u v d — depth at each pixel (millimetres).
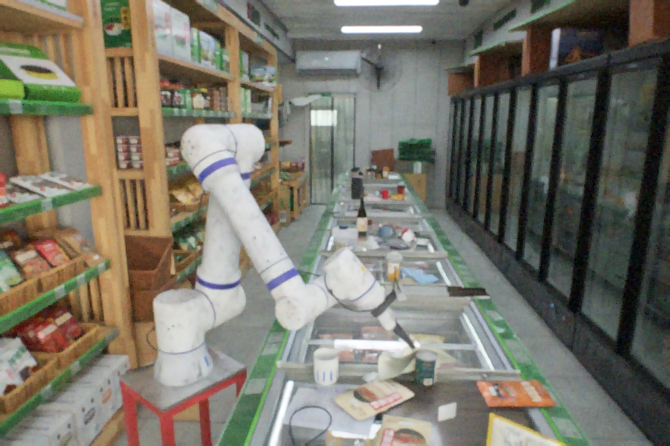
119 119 3288
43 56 2086
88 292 2588
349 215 3968
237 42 4554
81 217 2578
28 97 1870
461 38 7787
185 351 1514
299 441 1606
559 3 4055
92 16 2133
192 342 1523
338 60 7966
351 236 3217
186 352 1516
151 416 2574
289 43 7730
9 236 2009
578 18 3685
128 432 1611
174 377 1506
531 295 4079
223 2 4126
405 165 8557
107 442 2287
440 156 8476
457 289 2243
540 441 1014
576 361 3177
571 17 3640
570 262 3958
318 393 1396
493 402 1332
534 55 4236
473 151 6475
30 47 2072
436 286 2286
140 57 2723
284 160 8687
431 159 8130
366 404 1314
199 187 4082
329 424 1245
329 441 1420
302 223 7407
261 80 6024
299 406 1332
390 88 8256
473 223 6304
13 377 1804
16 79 1736
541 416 1286
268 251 1298
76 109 2079
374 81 7898
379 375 1470
